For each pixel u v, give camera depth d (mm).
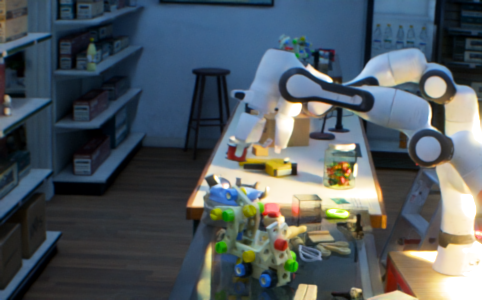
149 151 8484
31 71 6511
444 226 3321
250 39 8375
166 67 8447
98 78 8244
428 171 4854
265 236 2428
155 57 8414
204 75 8063
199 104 8137
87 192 6996
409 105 2672
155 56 8411
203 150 8610
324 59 7140
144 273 5479
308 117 4420
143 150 8514
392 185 7732
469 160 2688
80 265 5552
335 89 2620
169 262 5681
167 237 6136
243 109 5312
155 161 8124
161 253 5829
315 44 8398
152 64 8435
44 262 5501
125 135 8430
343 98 2628
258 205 2628
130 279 5374
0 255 4706
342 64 8462
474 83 8249
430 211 7056
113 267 5548
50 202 6790
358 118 5221
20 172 5322
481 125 8402
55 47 6717
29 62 6488
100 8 6997
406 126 2698
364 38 7918
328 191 3684
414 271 3355
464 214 3282
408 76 3148
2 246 4710
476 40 8110
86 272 5445
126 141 8270
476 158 2685
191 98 8548
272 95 2706
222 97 8550
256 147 4251
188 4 8257
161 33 8341
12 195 5029
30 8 6359
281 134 3253
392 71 3135
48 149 6740
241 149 2724
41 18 6385
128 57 8409
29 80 6533
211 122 8626
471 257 3344
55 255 5698
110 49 7648
